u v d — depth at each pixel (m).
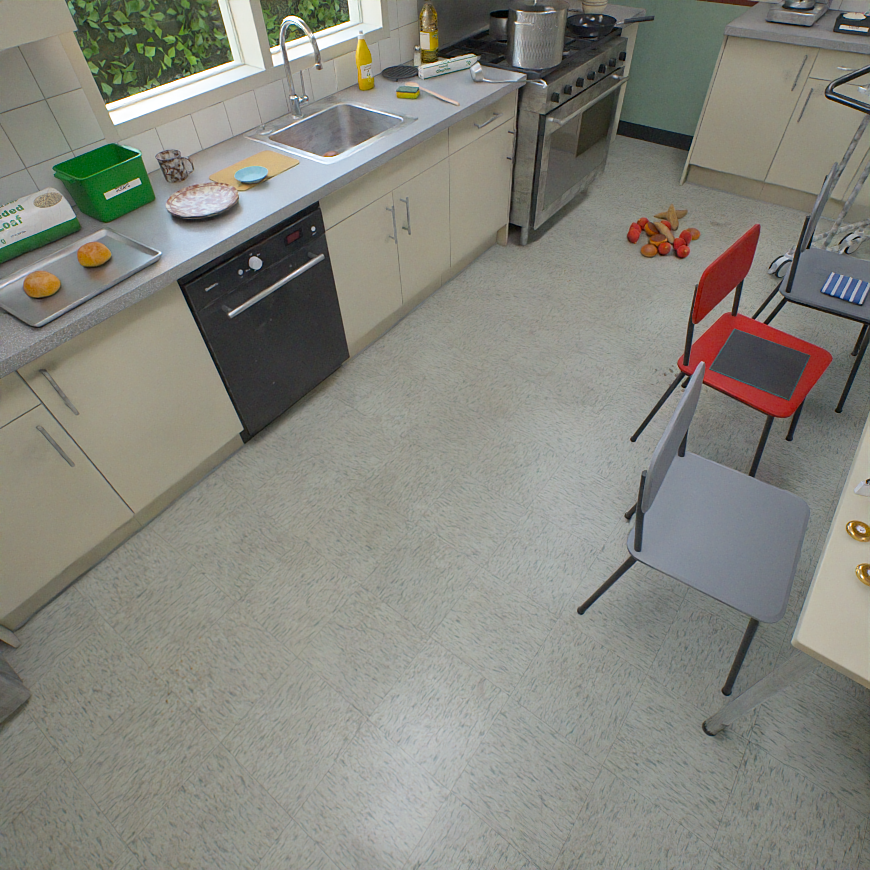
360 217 2.200
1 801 1.525
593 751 1.561
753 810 1.460
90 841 1.459
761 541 1.479
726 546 1.473
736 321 2.088
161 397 1.822
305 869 1.407
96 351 1.576
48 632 1.836
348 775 1.540
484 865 1.402
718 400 2.436
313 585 1.918
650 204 3.600
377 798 1.503
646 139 4.241
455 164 2.549
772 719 1.600
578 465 2.224
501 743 1.581
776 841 1.416
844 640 1.019
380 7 2.527
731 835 1.426
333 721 1.632
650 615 1.812
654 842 1.422
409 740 1.593
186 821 1.482
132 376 1.703
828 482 2.134
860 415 2.353
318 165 2.030
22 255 1.677
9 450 1.503
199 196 1.871
